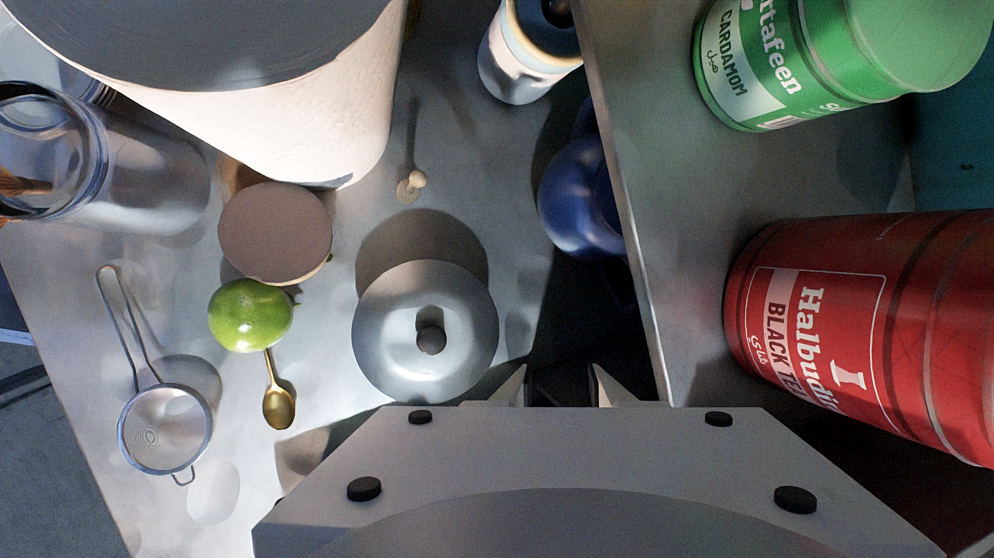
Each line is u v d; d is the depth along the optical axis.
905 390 0.155
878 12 0.143
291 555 0.072
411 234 0.426
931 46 0.146
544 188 0.401
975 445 0.142
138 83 0.130
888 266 0.163
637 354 0.436
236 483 0.408
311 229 0.346
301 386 0.415
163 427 0.387
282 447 0.415
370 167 0.397
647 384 0.370
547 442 0.101
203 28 0.132
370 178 0.413
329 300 0.414
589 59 0.213
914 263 0.156
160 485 0.393
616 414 0.116
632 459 0.091
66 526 1.121
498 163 0.440
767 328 0.209
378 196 0.416
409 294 0.358
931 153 0.251
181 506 0.398
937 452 0.214
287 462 0.418
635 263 0.229
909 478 0.204
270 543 0.072
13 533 1.091
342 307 0.417
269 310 0.345
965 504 0.182
